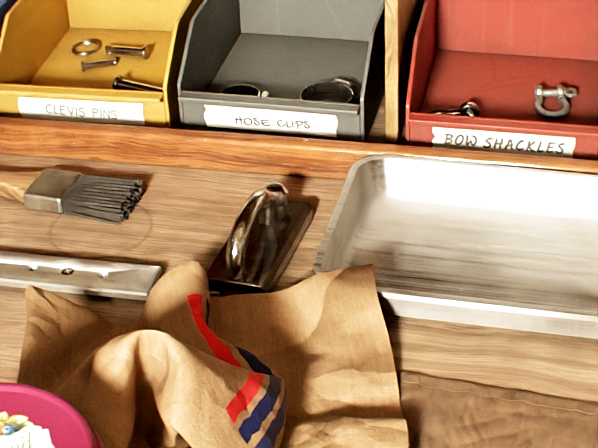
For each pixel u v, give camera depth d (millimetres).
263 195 881
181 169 998
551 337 823
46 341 780
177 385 664
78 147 1006
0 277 877
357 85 1087
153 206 959
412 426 760
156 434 705
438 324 838
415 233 918
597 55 1107
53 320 791
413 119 975
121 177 992
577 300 850
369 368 790
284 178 983
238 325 823
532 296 855
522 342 820
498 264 885
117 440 660
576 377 791
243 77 1105
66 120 1051
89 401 669
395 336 829
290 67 1117
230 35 1142
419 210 941
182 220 943
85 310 820
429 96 1068
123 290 861
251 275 863
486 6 1103
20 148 1017
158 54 1146
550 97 1061
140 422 711
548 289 861
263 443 694
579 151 971
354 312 809
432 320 841
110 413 663
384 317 845
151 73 1118
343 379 786
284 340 819
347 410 770
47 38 1146
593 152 970
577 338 821
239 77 1106
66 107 1044
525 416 762
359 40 1152
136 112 1034
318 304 823
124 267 881
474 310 819
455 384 788
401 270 883
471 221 927
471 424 759
